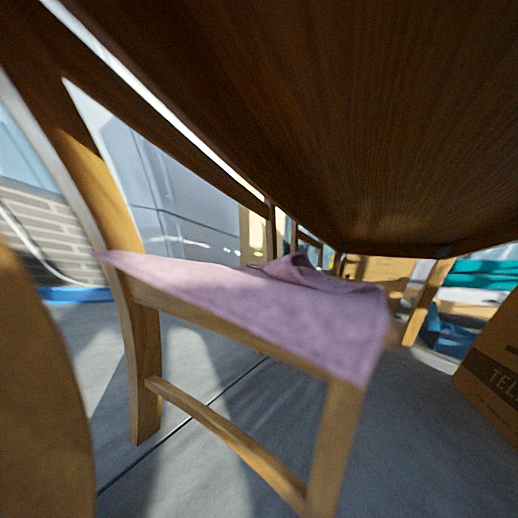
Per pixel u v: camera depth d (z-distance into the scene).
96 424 0.432
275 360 0.717
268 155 0.333
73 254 1.312
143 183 1.055
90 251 1.356
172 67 0.207
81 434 0.200
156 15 0.198
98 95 0.245
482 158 0.331
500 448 0.540
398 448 0.453
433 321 1.073
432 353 1.081
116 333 0.785
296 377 0.630
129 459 0.372
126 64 0.189
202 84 0.229
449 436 0.526
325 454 0.157
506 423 0.574
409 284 2.669
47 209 1.230
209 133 0.239
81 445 0.204
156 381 0.325
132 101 0.267
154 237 1.168
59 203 1.252
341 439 0.144
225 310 0.146
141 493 0.333
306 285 0.192
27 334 0.156
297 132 0.299
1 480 0.178
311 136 0.301
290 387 0.576
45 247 1.246
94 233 0.238
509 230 0.558
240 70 0.244
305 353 0.117
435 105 0.248
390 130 0.277
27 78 0.210
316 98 0.249
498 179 0.388
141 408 0.354
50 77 0.219
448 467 0.448
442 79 0.226
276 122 0.291
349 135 0.289
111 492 0.337
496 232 0.605
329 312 0.114
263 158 0.323
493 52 0.213
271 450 0.392
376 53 0.208
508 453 0.533
